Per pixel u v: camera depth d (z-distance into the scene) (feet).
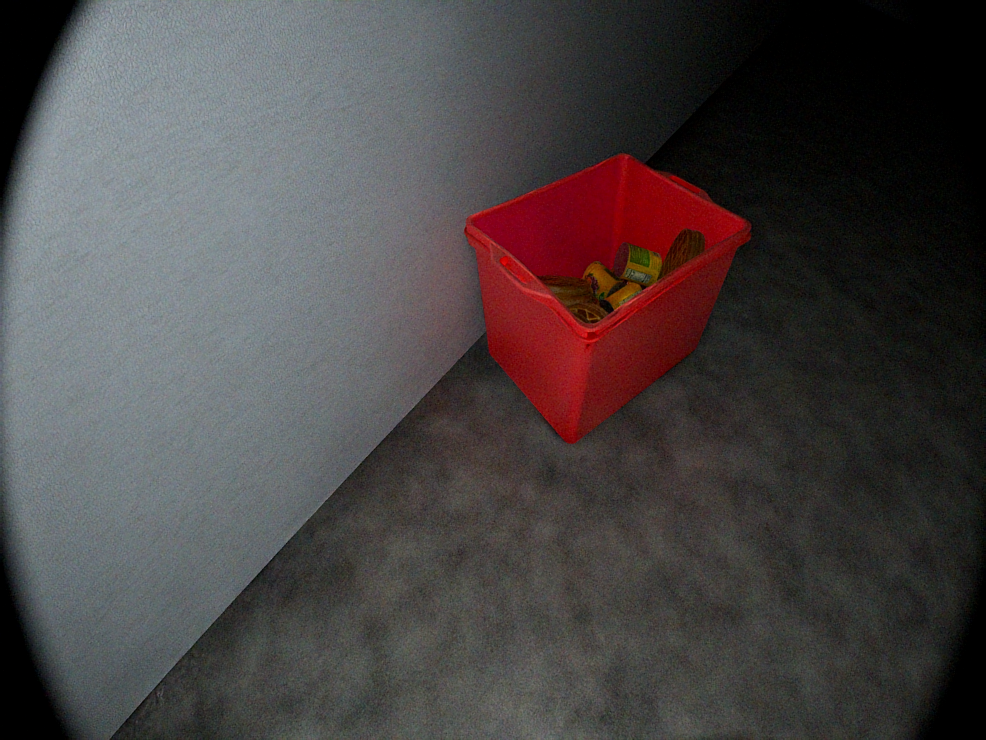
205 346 2.011
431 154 2.835
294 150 2.071
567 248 4.028
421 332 3.338
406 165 2.693
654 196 3.845
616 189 4.126
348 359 2.813
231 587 2.573
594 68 4.222
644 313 2.922
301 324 2.435
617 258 4.009
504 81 3.189
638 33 4.787
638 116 5.559
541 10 3.259
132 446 1.846
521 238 3.661
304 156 2.125
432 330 3.442
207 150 1.742
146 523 2.001
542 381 3.275
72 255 1.438
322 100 2.102
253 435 2.394
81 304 1.514
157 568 2.116
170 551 2.156
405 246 2.911
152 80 1.482
